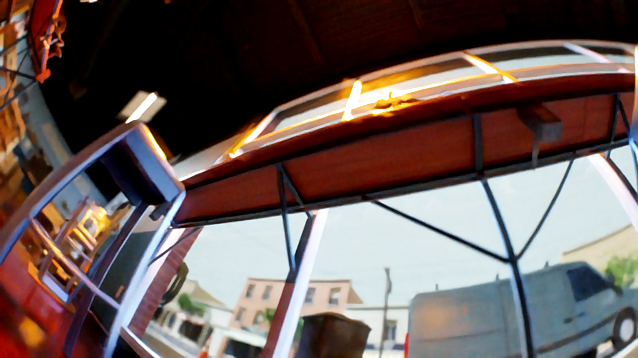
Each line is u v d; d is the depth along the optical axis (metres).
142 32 3.383
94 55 2.806
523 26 2.188
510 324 2.639
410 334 3.442
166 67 3.905
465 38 2.672
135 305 1.098
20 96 2.276
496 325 2.777
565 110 0.469
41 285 0.551
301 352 2.103
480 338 2.766
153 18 3.168
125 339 0.793
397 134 0.706
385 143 0.737
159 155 0.569
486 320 2.947
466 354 2.681
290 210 0.919
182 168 3.083
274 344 0.610
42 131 3.428
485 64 1.656
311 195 0.958
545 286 2.695
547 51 1.790
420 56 2.580
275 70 3.699
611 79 0.301
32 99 2.806
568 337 1.734
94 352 0.508
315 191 0.939
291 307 0.721
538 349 1.986
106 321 0.957
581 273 2.311
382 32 2.997
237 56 3.648
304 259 0.861
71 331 0.332
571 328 1.807
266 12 3.060
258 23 3.184
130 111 4.935
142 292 1.184
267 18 3.117
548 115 0.412
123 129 0.461
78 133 4.907
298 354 2.124
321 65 3.547
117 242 0.613
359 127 0.720
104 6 2.784
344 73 3.325
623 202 0.353
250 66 3.747
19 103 2.296
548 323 2.193
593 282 1.998
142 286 1.199
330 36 3.167
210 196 1.119
